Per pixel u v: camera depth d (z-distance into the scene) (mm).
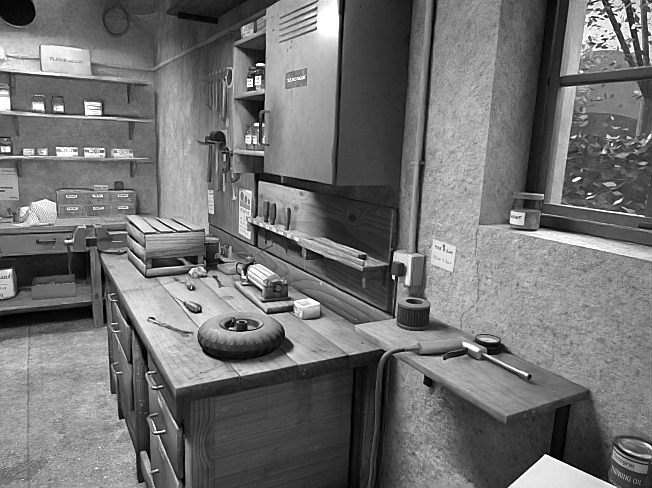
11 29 3851
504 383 1041
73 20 4030
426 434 1493
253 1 2404
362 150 1436
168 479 1550
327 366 1472
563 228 1230
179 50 3611
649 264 917
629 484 874
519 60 1225
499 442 1251
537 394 999
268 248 2375
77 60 3883
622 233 1107
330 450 1664
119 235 2690
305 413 1587
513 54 1212
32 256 4209
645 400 939
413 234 1459
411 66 1448
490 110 1211
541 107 1261
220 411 1442
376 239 1610
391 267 1474
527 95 1260
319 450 1642
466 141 1283
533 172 1293
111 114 4289
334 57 1356
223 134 2736
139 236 2257
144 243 2192
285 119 1640
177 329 1627
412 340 1252
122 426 2675
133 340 2109
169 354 1454
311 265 2008
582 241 1087
